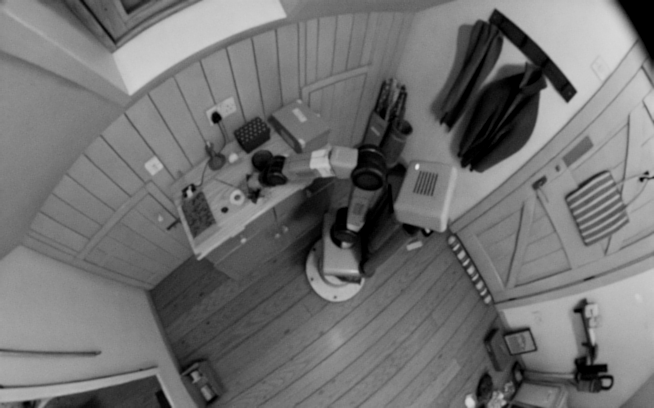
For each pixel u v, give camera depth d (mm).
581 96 287
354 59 1073
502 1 360
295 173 657
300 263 1734
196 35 497
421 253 1759
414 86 1317
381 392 1482
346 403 1466
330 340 1589
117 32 319
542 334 1108
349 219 822
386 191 756
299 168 635
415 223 430
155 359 1271
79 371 596
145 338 1290
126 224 989
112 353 893
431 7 740
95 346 786
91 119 410
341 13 728
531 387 1196
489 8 456
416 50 1081
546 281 980
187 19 452
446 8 670
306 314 1638
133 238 1105
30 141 198
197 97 769
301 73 991
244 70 798
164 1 340
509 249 1276
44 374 387
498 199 1172
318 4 566
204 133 955
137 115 631
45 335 477
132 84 472
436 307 1642
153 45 444
